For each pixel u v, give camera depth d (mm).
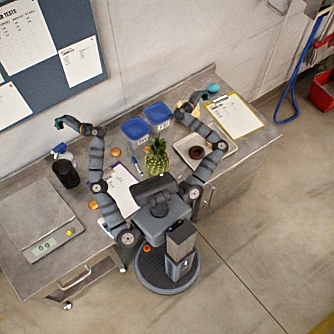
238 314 2615
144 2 1632
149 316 2608
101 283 2709
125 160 2156
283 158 3177
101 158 1641
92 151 1630
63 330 2567
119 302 2650
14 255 1906
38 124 1852
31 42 1419
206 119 2285
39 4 1315
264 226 2905
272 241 2851
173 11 1787
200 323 2588
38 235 1889
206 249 2823
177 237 1597
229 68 2571
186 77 2330
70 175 1935
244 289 2691
